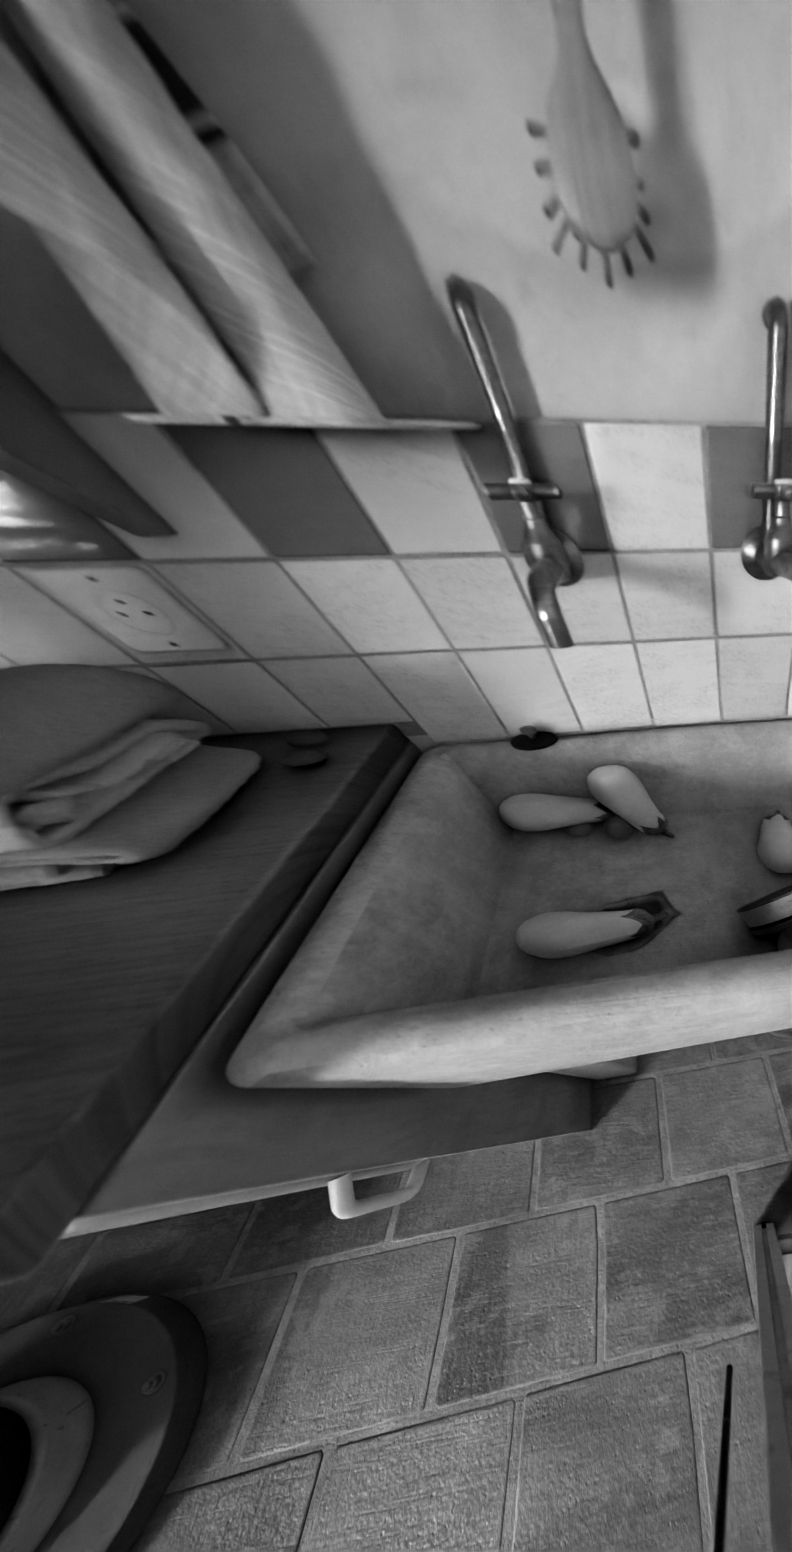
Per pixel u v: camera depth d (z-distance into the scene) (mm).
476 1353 666
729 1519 561
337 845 412
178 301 215
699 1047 1023
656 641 506
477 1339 677
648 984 305
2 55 168
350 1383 644
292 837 371
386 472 344
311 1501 571
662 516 401
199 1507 566
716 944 533
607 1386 643
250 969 309
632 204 237
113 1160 221
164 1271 733
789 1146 874
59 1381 613
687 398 343
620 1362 661
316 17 209
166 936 292
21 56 182
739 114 248
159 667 436
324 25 211
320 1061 269
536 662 501
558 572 351
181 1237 766
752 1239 767
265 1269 736
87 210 189
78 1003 255
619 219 240
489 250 271
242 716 495
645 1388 641
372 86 225
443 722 548
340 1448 601
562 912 495
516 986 488
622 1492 576
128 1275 730
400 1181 828
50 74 178
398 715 529
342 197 249
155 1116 240
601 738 587
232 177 232
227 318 232
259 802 410
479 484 360
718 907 578
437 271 275
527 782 616
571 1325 688
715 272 293
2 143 172
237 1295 712
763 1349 380
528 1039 287
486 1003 296
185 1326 673
